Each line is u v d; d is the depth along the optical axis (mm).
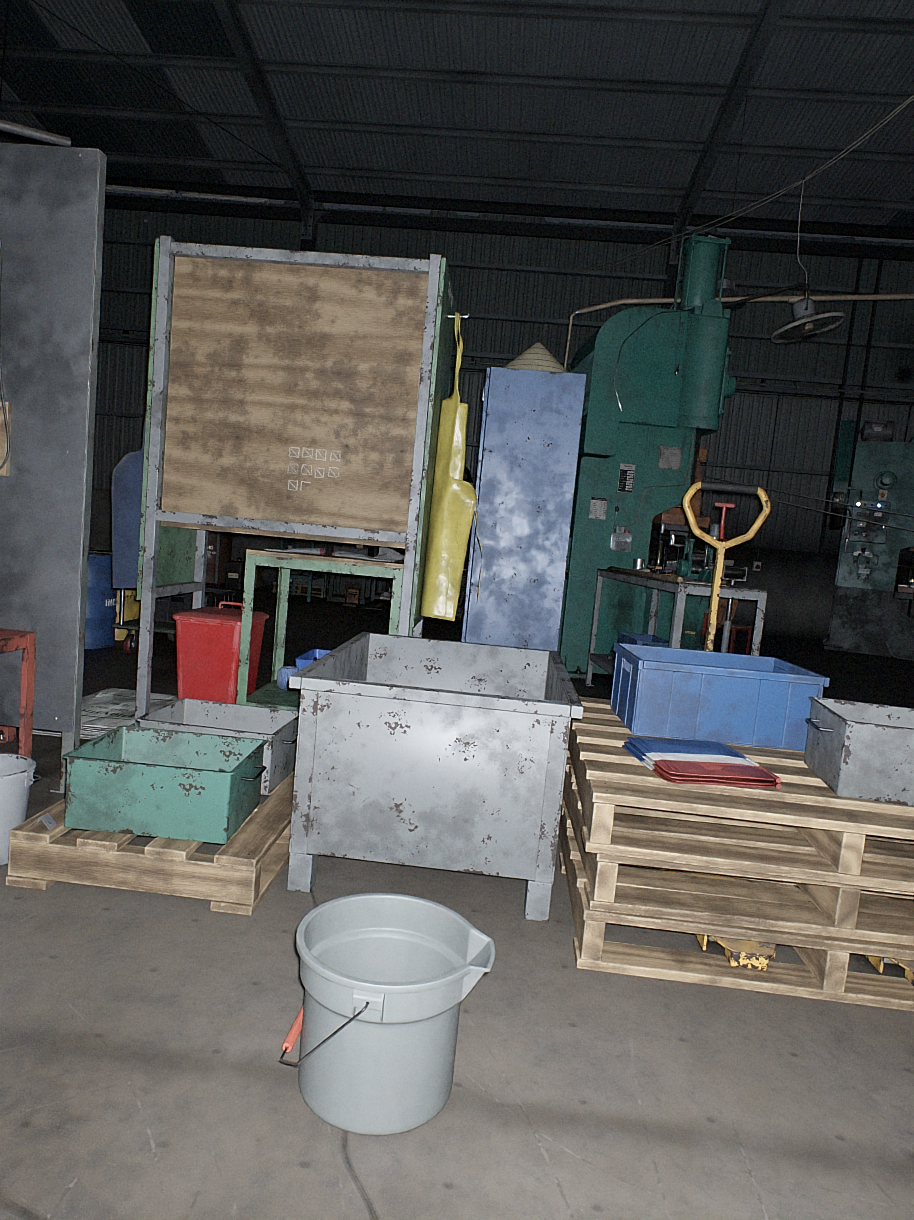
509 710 1863
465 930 1348
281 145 9082
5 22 8049
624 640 5121
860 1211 1144
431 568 3035
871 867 1705
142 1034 1384
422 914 1423
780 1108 1345
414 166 9770
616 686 2545
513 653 2780
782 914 1740
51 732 3101
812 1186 1182
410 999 1165
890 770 1800
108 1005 1455
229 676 3188
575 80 8020
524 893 2079
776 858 1706
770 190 9526
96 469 11214
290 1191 1088
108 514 11129
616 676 2560
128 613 5461
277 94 8709
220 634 3165
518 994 1611
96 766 1884
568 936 1871
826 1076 1441
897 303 10207
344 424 2937
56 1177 1076
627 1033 1514
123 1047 1346
